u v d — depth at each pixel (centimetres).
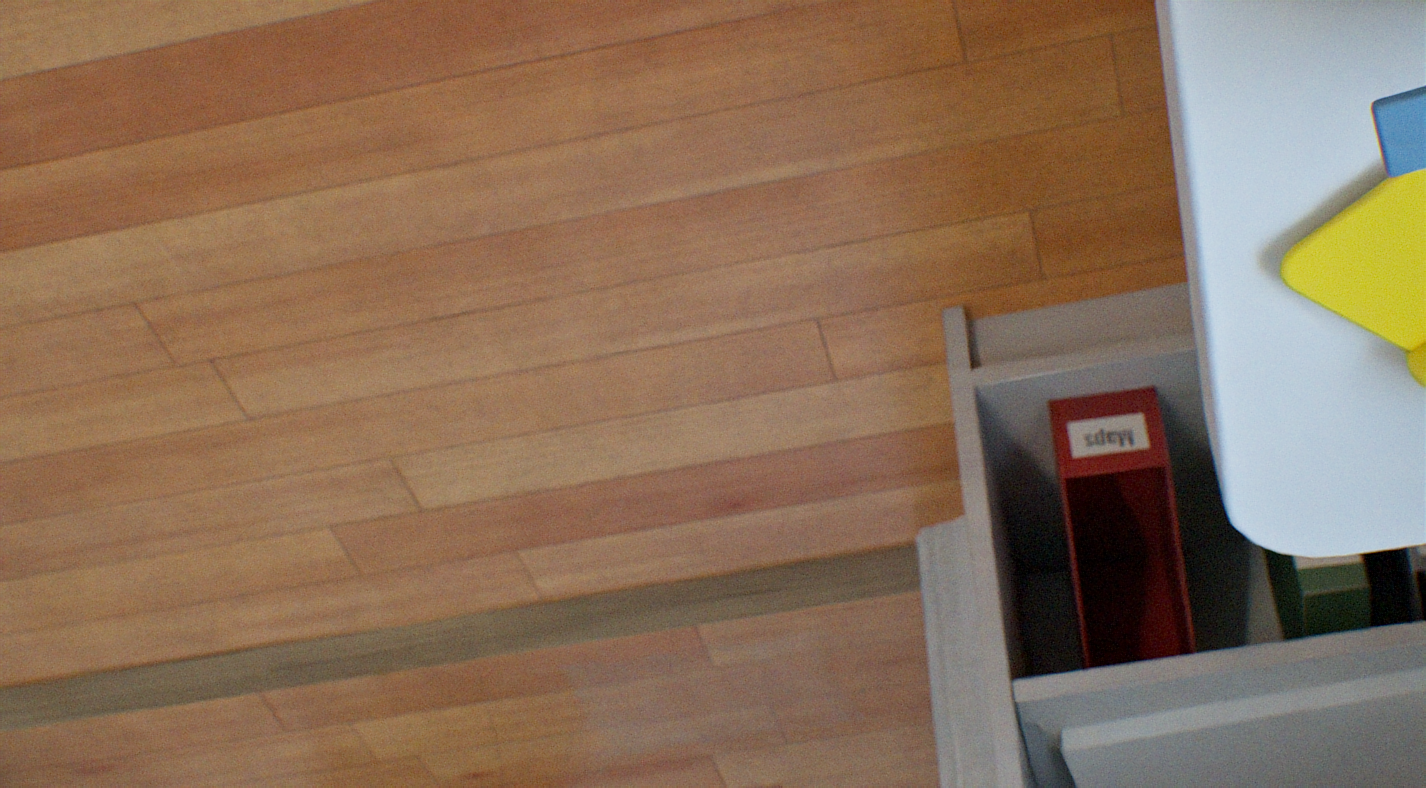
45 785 234.2
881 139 163.2
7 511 196.8
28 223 168.6
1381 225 61.2
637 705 223.7
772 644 215.5
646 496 196.6
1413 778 159.1
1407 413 68.9
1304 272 62.7
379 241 170.8
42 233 169.5
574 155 164.0
